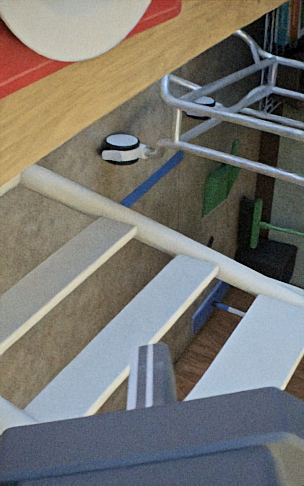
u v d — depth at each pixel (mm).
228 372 689
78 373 643
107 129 1859
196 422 196
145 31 467
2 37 332
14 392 1923
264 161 3146
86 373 643
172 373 266
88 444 197
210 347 3183
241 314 3163
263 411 193
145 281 2478
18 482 192
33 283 726
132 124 1973
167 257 2583
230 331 3265
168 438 192
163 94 1624
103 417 206
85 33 370
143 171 2148
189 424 195
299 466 190
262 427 187
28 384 1980
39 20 330
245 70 1915
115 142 1826
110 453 192
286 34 2355
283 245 3323
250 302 3424
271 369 689
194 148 1646
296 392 2955
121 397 2676
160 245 813
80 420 207
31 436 205
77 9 361
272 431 185
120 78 462
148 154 1848
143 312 716
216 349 3172
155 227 815
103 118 1819
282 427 186
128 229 814
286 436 184
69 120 427
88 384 631
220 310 3381
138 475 185
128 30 405
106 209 834
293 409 198
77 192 848
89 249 779
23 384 1953
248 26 2480
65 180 860
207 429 192
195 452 187
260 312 752
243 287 782
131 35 442
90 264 755
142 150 1845
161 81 1638
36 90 385
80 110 434
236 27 606
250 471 177
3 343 650
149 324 701
